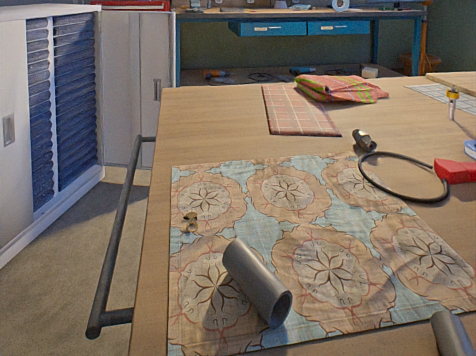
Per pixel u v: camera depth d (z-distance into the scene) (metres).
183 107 0.755
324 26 2.696
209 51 3.253
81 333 0.962
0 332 0.963
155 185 0.464
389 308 0.289
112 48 1.678
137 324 0.275
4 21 1.168
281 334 0.267
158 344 0.259
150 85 1.661
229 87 0.903
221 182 0.470
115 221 0.447
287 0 3.242
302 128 0.644
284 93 0.849
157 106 1.664
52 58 1.424
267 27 2.615
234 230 0.379
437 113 0.731
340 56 3.494
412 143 0.592
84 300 1.063
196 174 0.489
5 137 1.180
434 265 0.334
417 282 0.314
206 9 2.876
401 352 0.255
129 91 1.681
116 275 1.155
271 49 3.359
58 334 0.959
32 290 1.095
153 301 0.295
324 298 0.298
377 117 0.707
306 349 0.257
